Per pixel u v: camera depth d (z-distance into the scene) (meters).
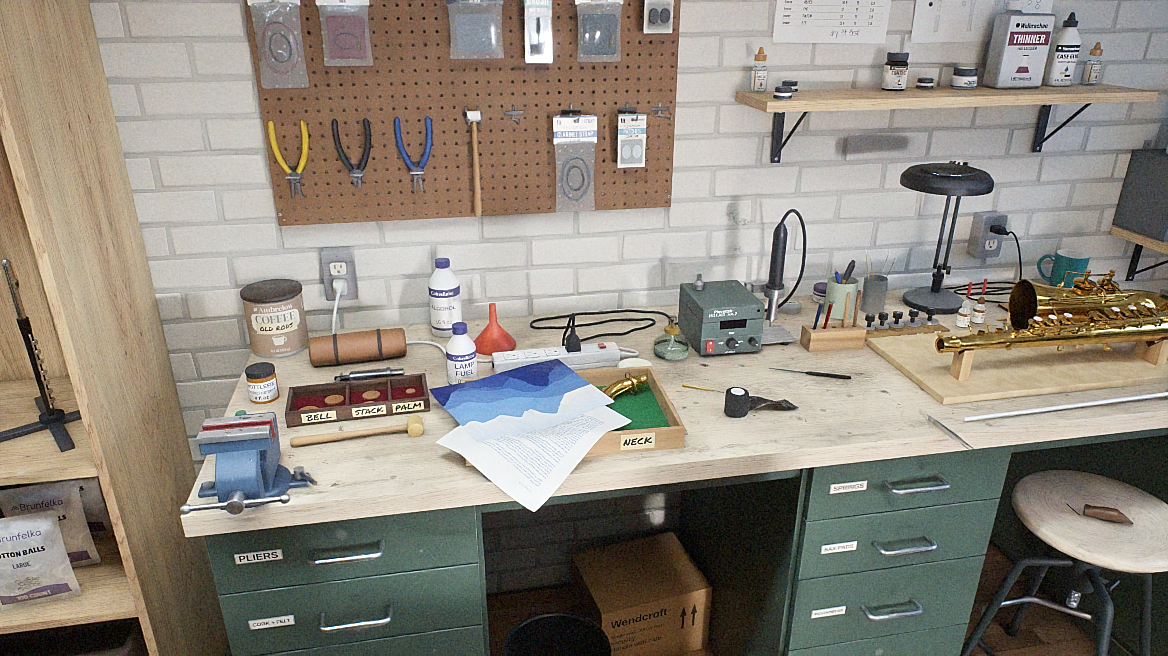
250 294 1.713
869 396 1.587
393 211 1.788
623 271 1.990
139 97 1.635
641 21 1.729
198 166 1.706
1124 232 2.159
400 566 1.377
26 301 1.723
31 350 1.528
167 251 1.764
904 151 2.008
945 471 1.531
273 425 1.229
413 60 1.672
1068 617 2.229
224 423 1.211
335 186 1.743
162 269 1.776
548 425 1.420
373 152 1.730
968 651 1.933
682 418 1.506
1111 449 2.045
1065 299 1.692
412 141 1.737
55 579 1.581
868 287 1.966
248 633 1.371
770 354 1.767
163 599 1.688
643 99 1.796
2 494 1.604
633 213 1.934
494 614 2.236
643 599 2.005
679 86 1.834
